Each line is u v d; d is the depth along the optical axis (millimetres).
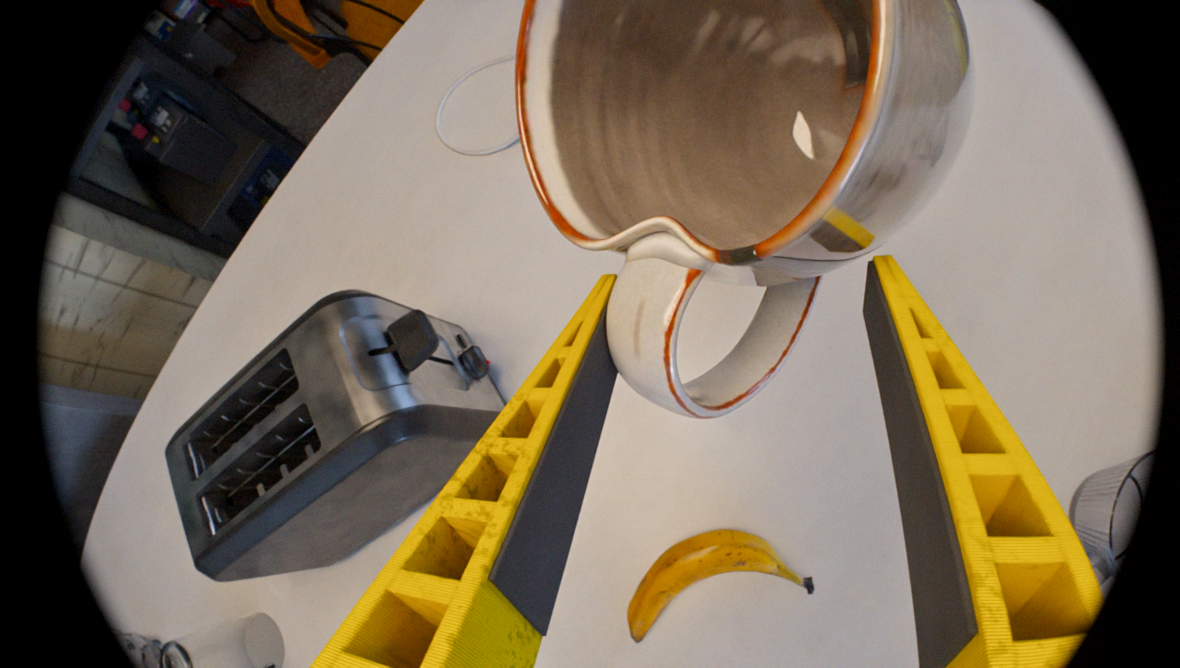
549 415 84
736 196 156
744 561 378
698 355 450
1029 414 362
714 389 121
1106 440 338
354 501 379
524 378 495
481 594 62
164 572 596
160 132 1011
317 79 1877
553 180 120
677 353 456
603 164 132
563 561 84
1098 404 345
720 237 142
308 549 415
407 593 63
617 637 420
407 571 65
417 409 343
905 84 64
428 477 422
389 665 64
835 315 423
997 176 403
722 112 155
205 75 1272
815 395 415
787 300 137
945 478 58
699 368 447
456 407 386
